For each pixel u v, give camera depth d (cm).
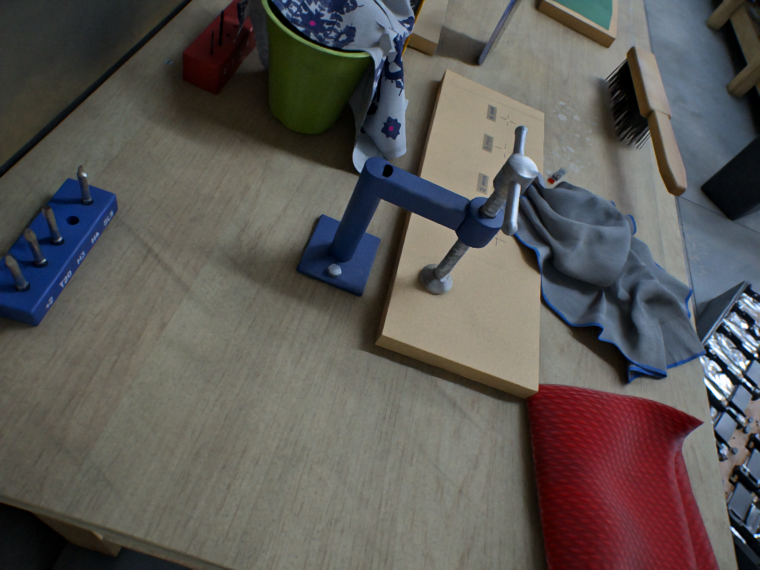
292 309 40.6
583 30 86.5
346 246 42.1
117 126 44.7
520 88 70.8
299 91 46.6
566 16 85.7
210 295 39.0
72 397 32.2
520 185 33.1
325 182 49.2
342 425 36.9
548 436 39.8
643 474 42.2
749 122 317.7
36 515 73.1
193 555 29.9
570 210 54.0
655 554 38.7
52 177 40.0
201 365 35.9
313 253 43.5
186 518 30.7
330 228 45.6
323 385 38.0
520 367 42.4
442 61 67.9
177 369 35.2
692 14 392.4
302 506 33.1
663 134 63.7
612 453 40.1
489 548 35.6
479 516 36.6
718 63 354.8
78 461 30.5
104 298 36.2
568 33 85.5
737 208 242.8
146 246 39.4
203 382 35.3
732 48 380.3
